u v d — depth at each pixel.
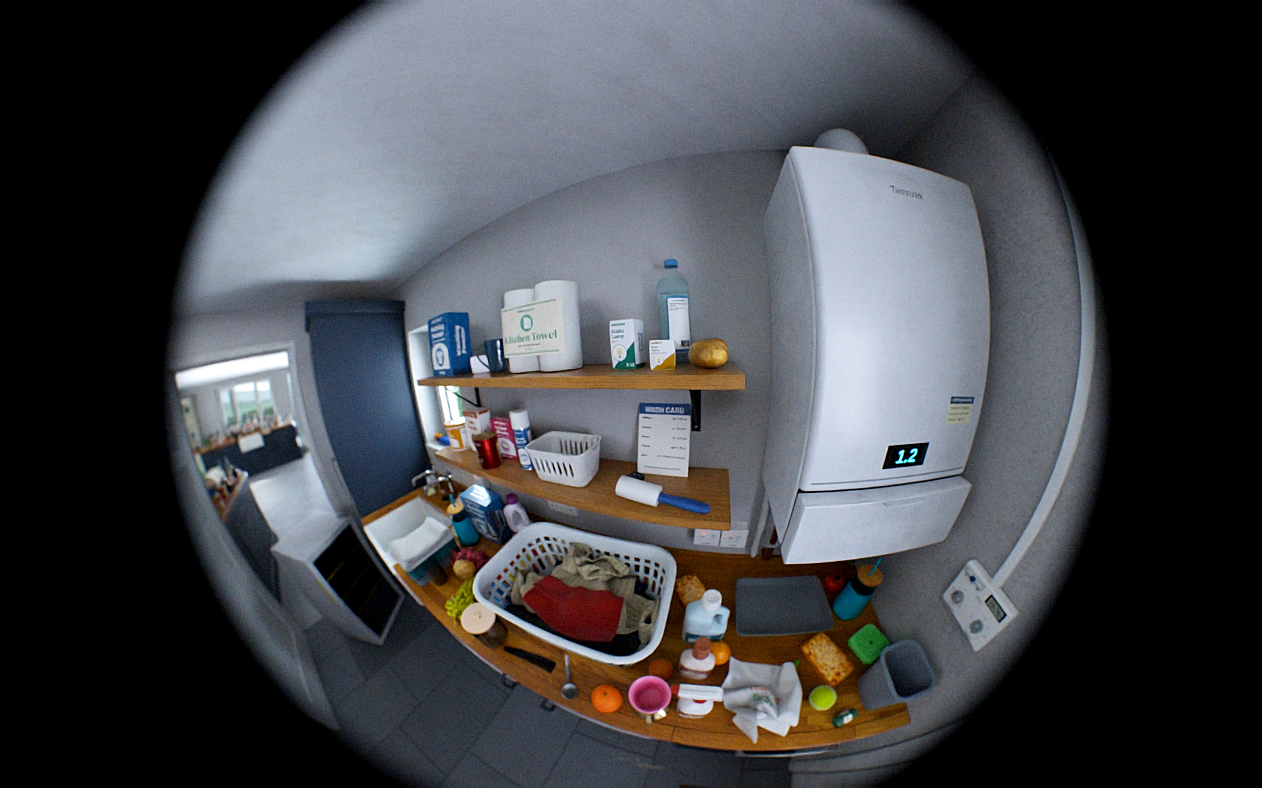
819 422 0.290
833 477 0.293
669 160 0.519
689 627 0.417
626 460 0.750
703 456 0.668
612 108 0.324
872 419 0.260
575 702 0.263
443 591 0.523
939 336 0.195
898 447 0.247
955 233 0.141
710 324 0.593
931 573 0.213
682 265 0.582
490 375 0.613
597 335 0.695
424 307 0.983
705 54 0.175
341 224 0.352
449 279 0.875
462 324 0.736
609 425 0.742
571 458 0.570
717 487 0.566
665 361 0.482
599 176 0.588
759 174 0.458
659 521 0.483
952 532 0.202
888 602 0.303
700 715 0.199
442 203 0.527
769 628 0.428
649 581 0.598
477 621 0.380
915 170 0.141
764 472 0.581
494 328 0.823
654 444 0.669
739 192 0.490
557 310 0.534
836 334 0.261
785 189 0.287
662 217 0.568
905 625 0.202
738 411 0.613
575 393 0.758
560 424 0.804
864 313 0.240
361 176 0.246
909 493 0.230
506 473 0.666
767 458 0.563
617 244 0.621
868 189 0.190
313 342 0.557
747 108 0.298
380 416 0.952
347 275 0.666
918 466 0.235
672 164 0.520
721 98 0.282
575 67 0.203
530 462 0.695
